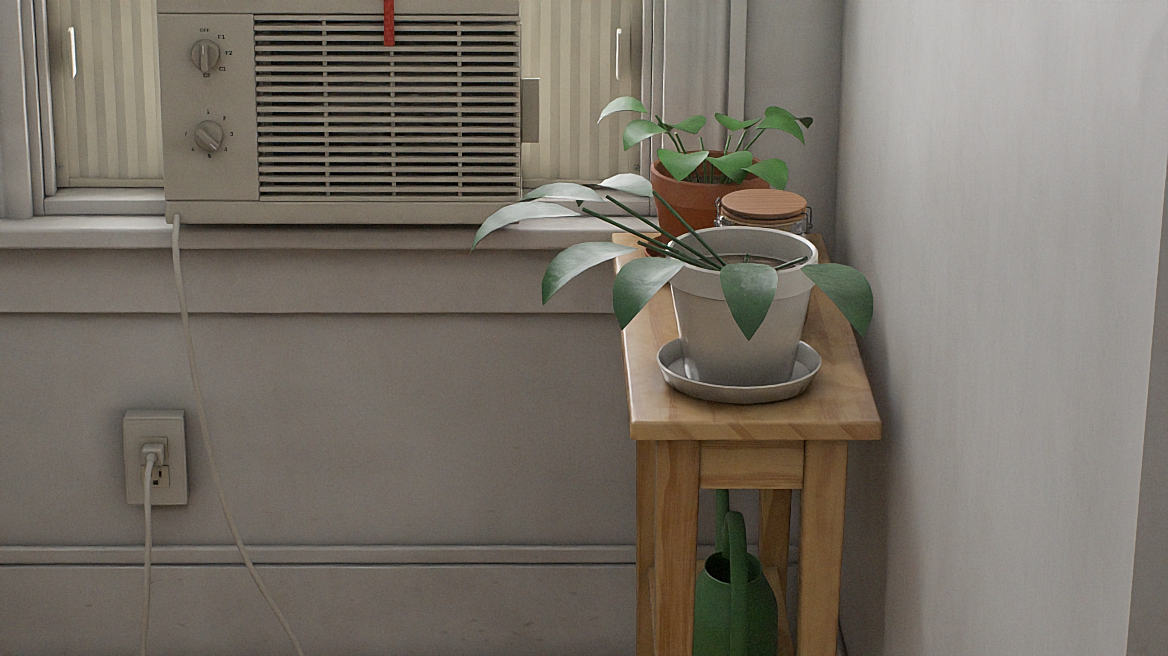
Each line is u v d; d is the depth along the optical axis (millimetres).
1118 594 1908
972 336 2519
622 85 3597
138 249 3586
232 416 3685
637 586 3635
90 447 3696
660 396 3026
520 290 3615
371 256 3596
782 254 3085
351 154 3479
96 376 3662
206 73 3424
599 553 3749
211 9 3397
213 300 3612
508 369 3670
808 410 2992
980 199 2476
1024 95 2262
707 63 3521
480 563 3752
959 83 2594
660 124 3441
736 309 2760
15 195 3557
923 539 2821
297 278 3604
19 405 3674
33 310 3612
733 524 3220
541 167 3633
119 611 3758
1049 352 2155
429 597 3760
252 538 3745
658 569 3054
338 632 3775
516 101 3444
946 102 2672
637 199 3599
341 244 3549
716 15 3499
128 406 3677
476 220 3495
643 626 3652
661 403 3007
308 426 3692
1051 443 2147
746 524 3752
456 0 3399
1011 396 2321
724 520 3434
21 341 3644
